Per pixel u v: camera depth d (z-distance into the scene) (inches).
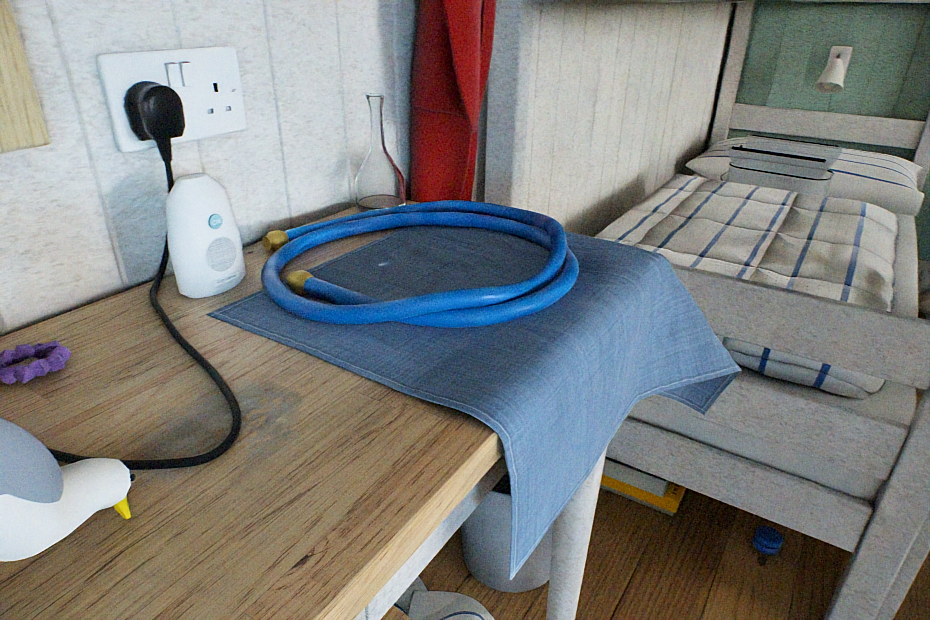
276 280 23.23
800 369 40.87
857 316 34.86
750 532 52.00
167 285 24.36
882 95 92.00
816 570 48.67
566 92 53.80
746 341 38.91
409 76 35.50
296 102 29.06
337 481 14.78
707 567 48.74
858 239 55.30
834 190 80.39
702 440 44.62
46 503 10.21
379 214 30.92
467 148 35.46
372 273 25.60
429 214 30.40
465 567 48.34
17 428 9.34
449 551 49.71
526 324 21.55
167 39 23.13
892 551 38.59
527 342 20.35
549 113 52.11
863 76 92.34
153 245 24.90
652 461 46.43
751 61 99.43
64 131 21.05
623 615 44.85
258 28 26.30
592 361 21.04
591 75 57.38
